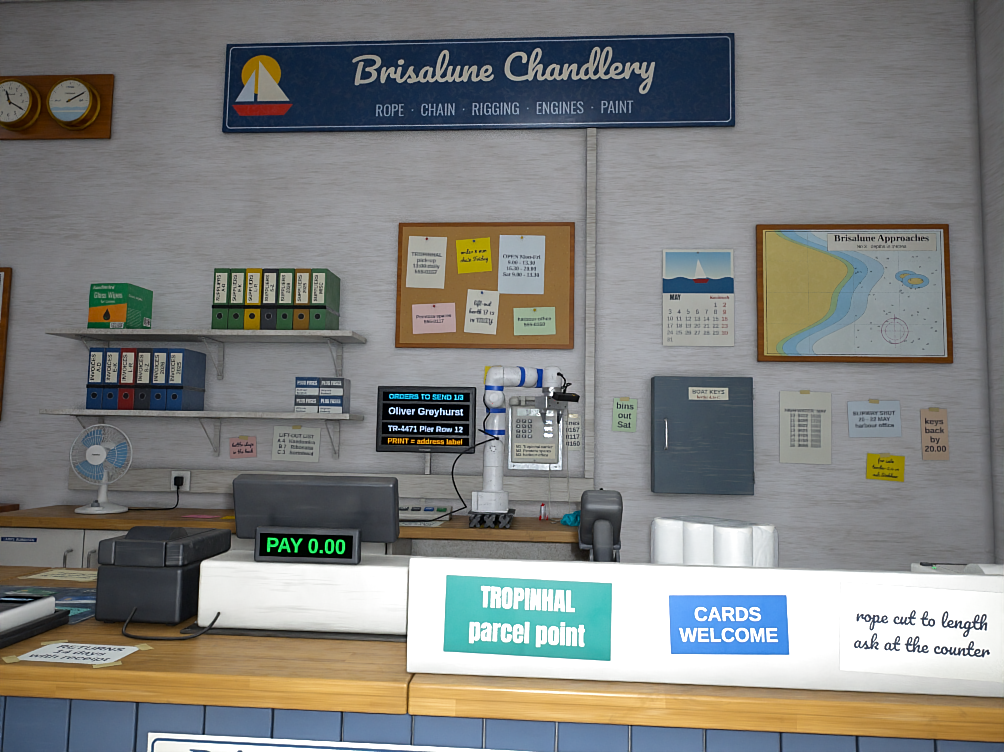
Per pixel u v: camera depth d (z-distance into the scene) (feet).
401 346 10.652
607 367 10.462
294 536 3.846
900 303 10.169
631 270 10.554
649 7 10.863
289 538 3.847
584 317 10.546
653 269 10.532
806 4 10.694
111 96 11.315
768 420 10.238
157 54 11.373
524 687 3.070
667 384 10.040
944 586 3.094
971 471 9.985
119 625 3.928
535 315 10.540
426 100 10.921
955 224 10.276
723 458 9.903
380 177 10.945
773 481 10.164
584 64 10.791
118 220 11.190
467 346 10.582
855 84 10.544
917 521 9.981
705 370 10.358
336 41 11.177
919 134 10.418
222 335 10.146
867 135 10.470
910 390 10.132
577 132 10.783
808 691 3.082
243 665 3.290
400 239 10.788
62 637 3.681
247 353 10.866
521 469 10.430
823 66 10.600
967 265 10.218
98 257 11.163
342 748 3.220
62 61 11.481
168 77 11.328
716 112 10.587
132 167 11.246
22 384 11.081
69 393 11.015
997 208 9.903
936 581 3.098
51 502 10.893
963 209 10.286
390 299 10.777
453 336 10.607
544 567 3.221
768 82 10.638
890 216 10.351
